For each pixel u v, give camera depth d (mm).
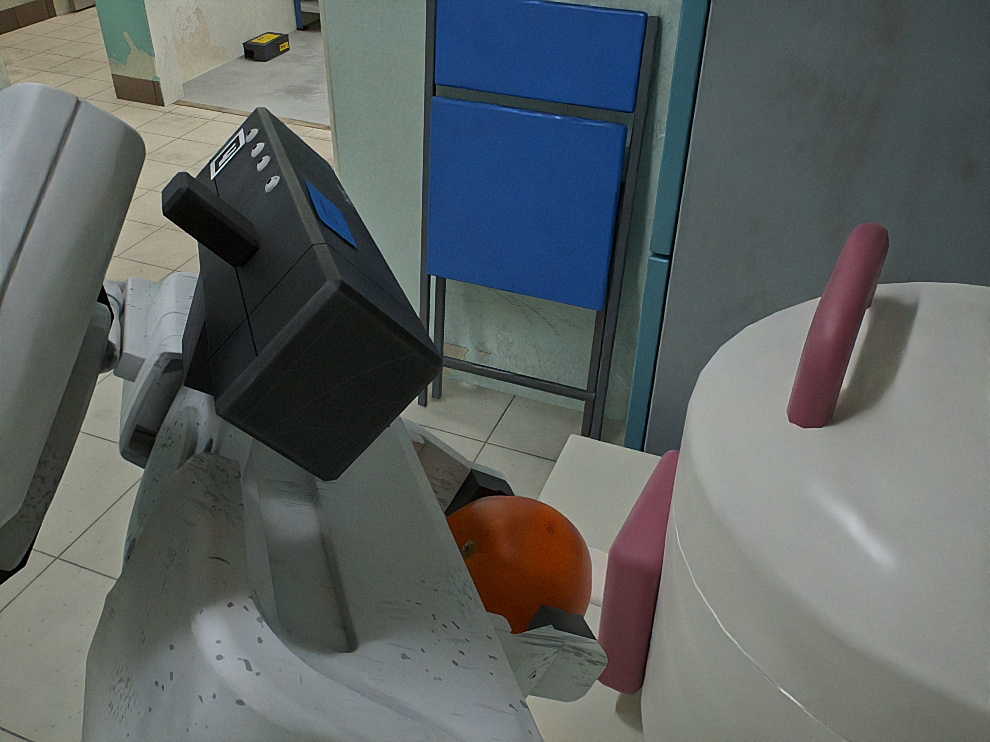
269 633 142
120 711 151
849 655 285
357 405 149
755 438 333
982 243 553
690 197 607
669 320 665
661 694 417
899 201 558
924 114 526
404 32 1665
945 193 545
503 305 1924
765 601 309
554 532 252
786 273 611
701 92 566
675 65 567
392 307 154
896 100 527
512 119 1609
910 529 287
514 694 177
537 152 1619
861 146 548
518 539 248
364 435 152
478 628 190
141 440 246
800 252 599
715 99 565
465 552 254
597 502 632
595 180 1602
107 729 154
